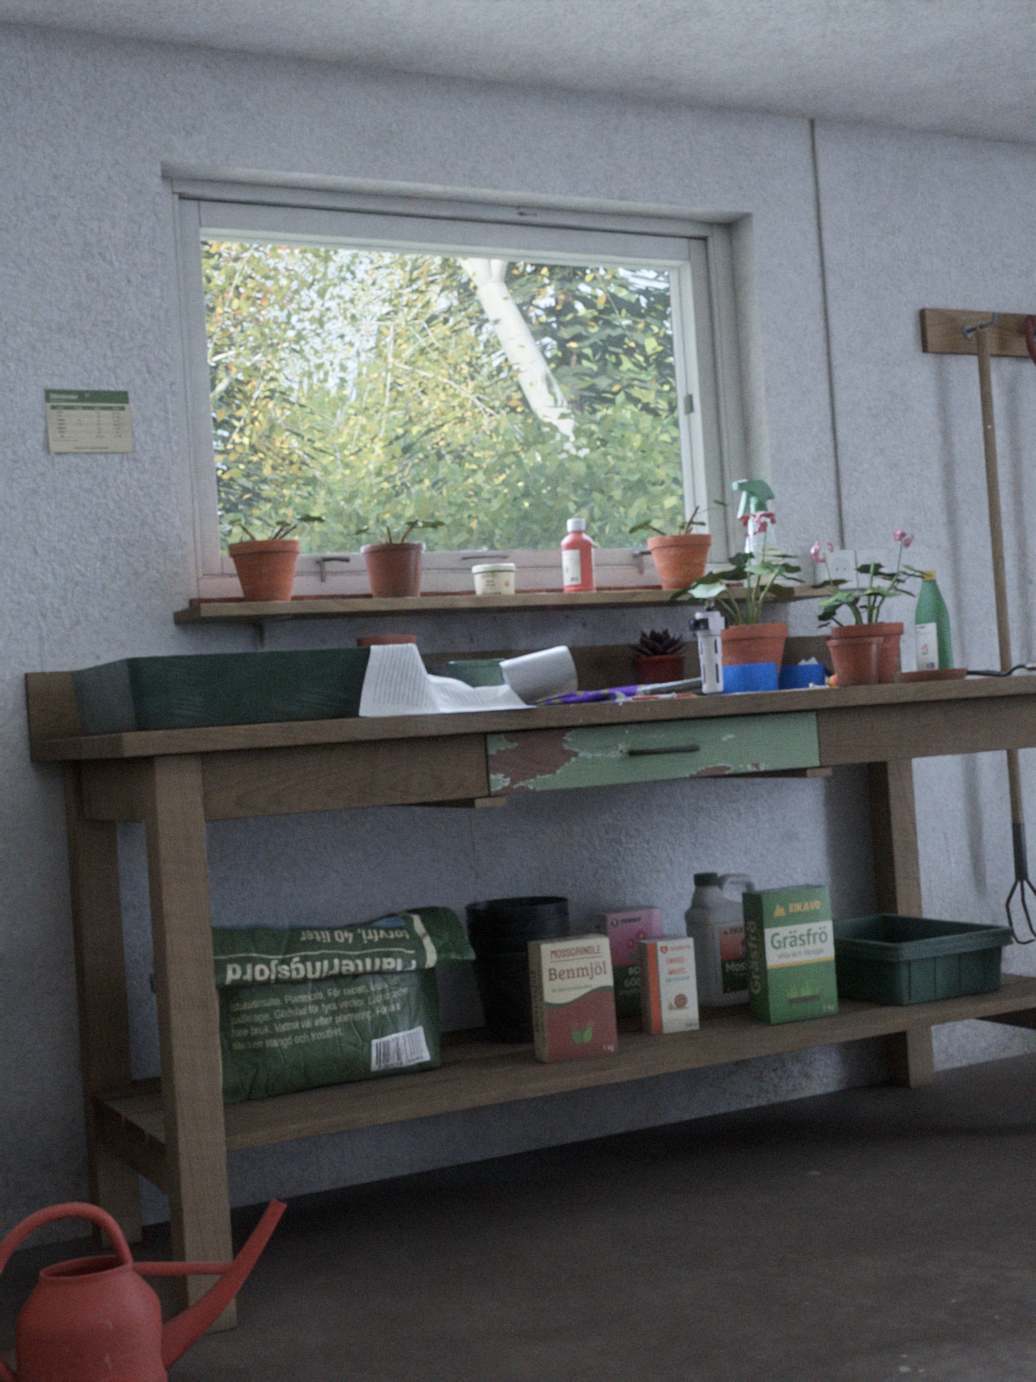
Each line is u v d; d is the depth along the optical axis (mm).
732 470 3776
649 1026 3110
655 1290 2512
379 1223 2950
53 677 2988
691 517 3472
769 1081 3642
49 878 2992
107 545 3064
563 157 3522
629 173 3592
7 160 3017
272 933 2794
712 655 2935
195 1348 2401
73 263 3061
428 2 3061
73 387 3050
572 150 3533
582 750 2778
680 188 3647
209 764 2502
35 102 3044
